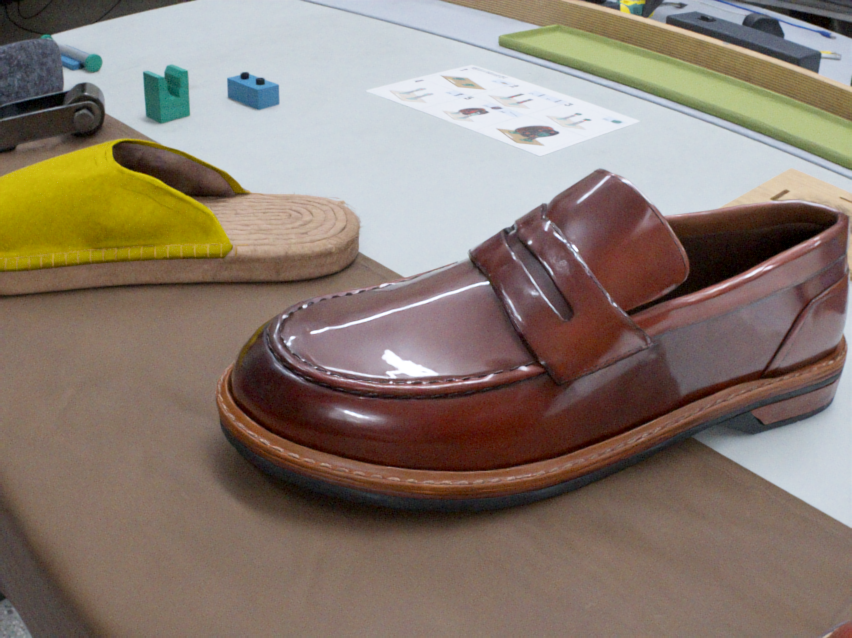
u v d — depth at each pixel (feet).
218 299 1.525
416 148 2.164
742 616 0.964
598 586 1.011
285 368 1.071
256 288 1.562
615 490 1.156
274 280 1.574
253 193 1.736
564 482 1.130
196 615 0.942
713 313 1.124
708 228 1.281
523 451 1.092
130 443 1.191
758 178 2.134
